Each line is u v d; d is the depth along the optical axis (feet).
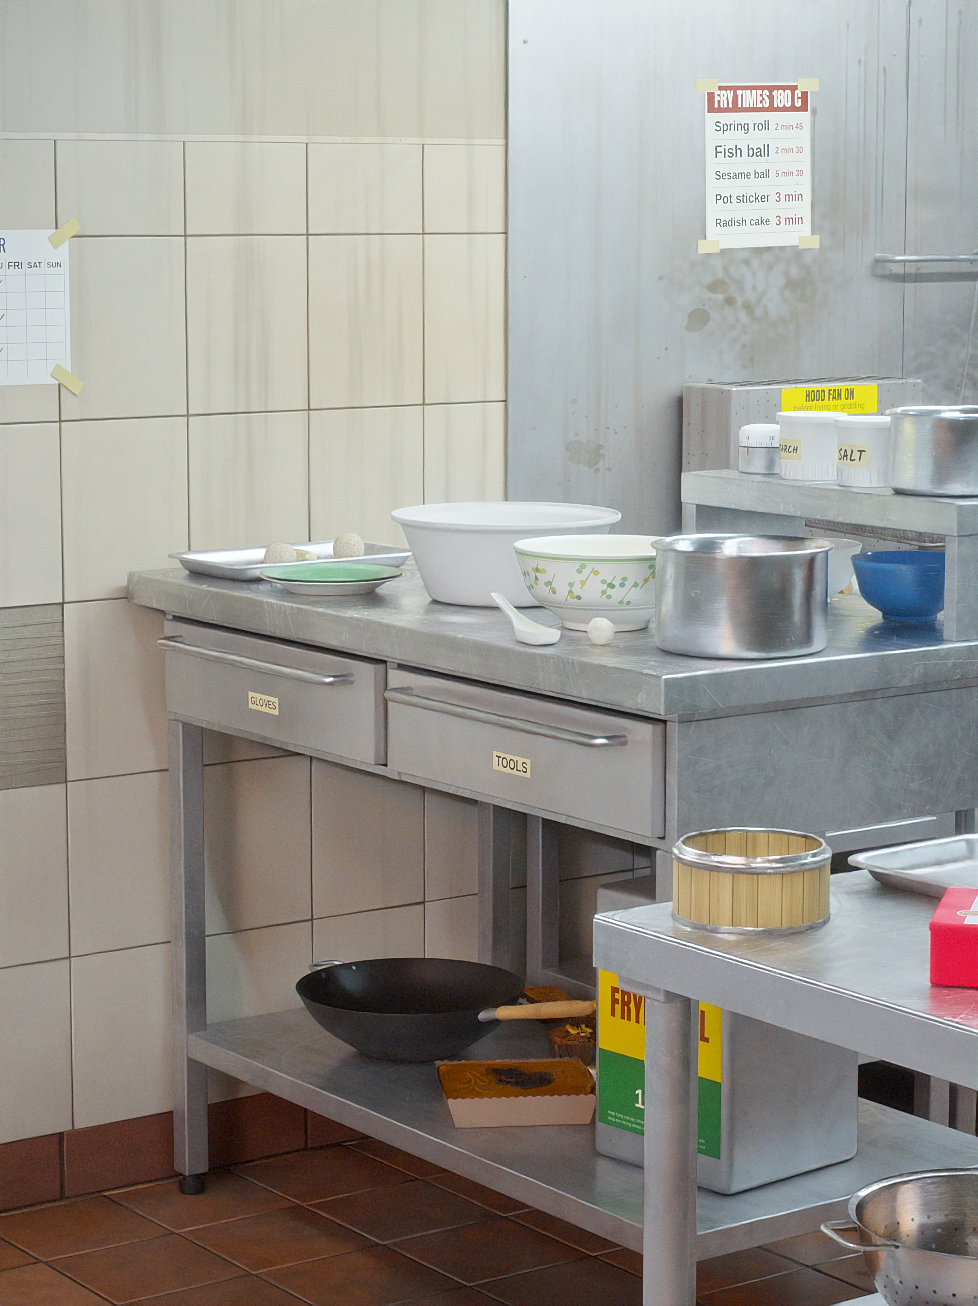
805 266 16.715
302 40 14.782
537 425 15.805
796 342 16.741
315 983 14.607
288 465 15.013
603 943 8.569
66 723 14.481
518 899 16.129
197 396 14.676
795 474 13.073
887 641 12.216
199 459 14.723
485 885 15.693
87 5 14.109
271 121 14.736
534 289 15.696
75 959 14.649
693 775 11.592
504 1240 14.216
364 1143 15.664
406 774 13.029
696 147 16.191
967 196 17.341
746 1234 12.038
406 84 15.150
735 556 11.636
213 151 14.574
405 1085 13.862
